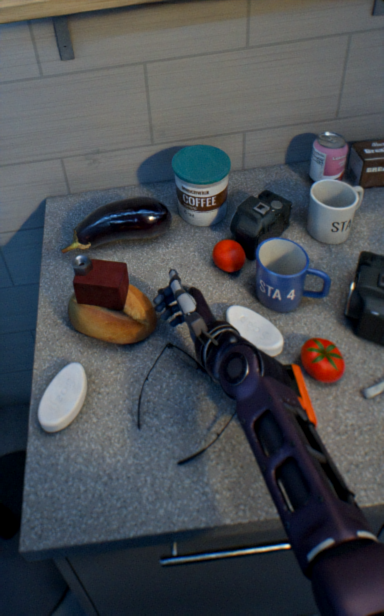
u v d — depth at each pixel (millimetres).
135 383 699
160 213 893
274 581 837
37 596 1159
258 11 868
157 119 983
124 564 728
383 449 592
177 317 722
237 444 617
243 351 541
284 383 528
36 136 986
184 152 945
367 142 978
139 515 567
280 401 481
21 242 1153
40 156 1015
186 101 964
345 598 340
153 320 747
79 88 930
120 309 712
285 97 976
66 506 584
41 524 572
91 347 755
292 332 735
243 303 787
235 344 563
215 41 895
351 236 875
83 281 707
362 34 909
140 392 687
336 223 831
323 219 838
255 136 1025
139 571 752
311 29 896
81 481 604
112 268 721
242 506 562
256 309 775
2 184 1050
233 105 977
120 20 859
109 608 858
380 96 991
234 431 630
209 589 836
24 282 1234
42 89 926
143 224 882
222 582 818
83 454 629
